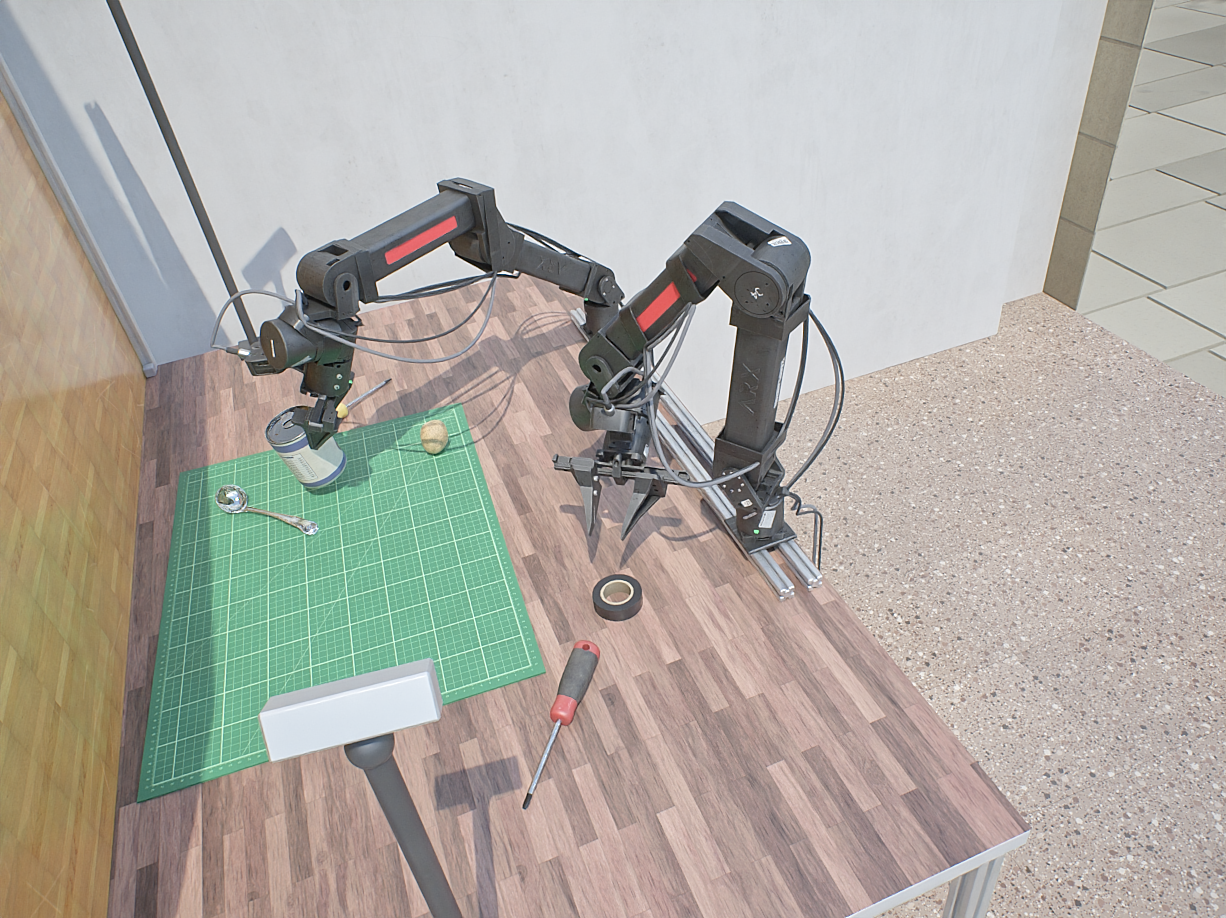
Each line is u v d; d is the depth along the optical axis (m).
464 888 0.857
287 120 1.813
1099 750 1.739
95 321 1.463
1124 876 1.554
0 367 1.030
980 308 2.815
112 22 1.626
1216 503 2.227
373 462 1.394
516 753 0.966
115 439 1.366
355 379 1.597
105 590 1.129
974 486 2.354
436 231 1.214
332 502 1.326
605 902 0.834
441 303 1.793
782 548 1.143
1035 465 2.396
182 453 1.466
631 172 2.140
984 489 2.342
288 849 0.905
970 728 1.800
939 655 1.945
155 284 1.898
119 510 1.279
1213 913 1.497
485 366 1.591
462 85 1.895
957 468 2.416
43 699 0.879
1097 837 1.609
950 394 2.678
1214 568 2.066
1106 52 2.583
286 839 0.914
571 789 0.927
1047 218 2.908
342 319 1.173
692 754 0.946
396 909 0.847
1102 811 1.645
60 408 1.177
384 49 1.804
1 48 1.592
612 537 1.216
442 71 1.865
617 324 1.044
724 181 2.243
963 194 2.538
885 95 2.271
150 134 1.743
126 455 1.395
